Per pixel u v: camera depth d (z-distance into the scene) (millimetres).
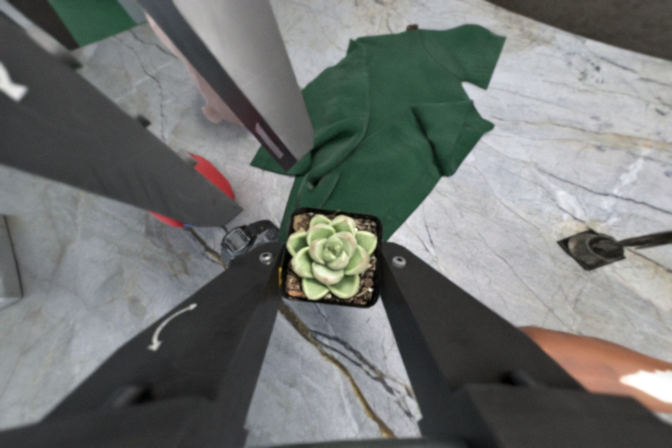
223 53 54
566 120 243
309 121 69
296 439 165
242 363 51
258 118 64
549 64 272
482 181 227
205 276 219
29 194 278
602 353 115
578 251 189
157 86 336
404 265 81
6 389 201
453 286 72
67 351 207
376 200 229
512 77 272
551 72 268
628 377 108
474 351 50
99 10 1378
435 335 53
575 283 185
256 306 61
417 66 295
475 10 322
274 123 63
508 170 229
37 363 206
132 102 327
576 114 244
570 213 206
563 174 221
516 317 180
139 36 382
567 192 214
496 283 190
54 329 215
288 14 370
